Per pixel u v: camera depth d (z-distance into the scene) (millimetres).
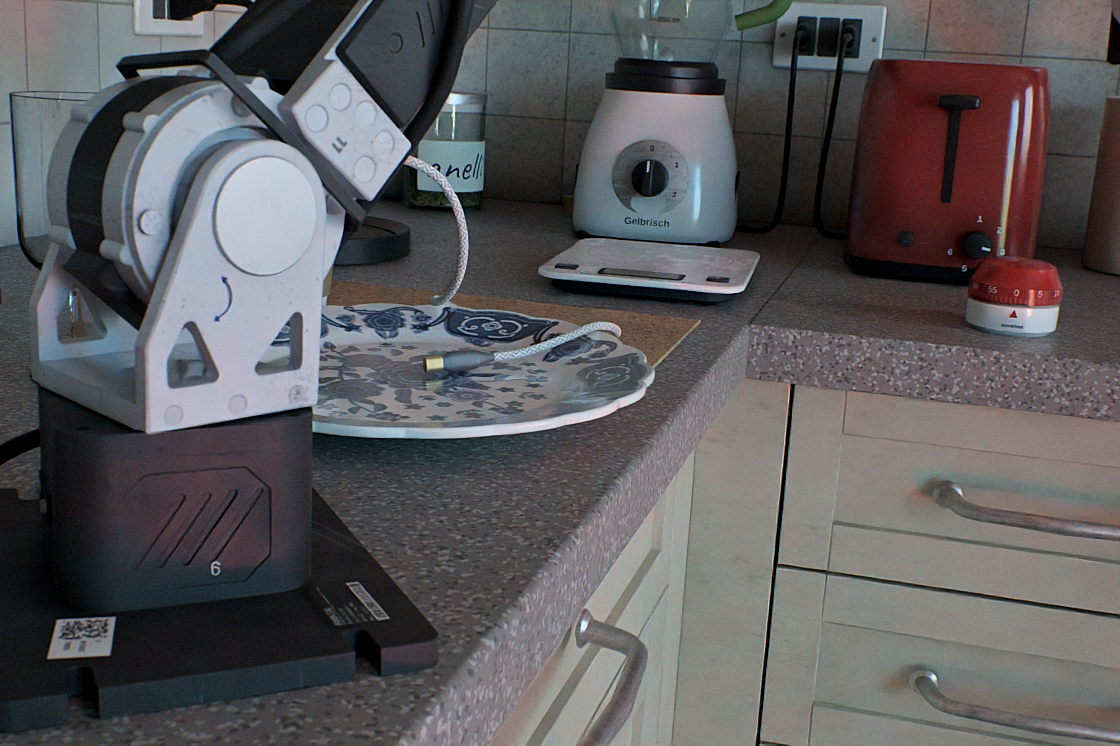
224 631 410
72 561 415
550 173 1619
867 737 1054
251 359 423
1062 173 1463
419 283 1059
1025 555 990
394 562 496
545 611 497
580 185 1348
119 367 447
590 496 580
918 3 1466
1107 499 973
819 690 1064
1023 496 989
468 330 813
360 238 1119
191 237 399
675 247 1202
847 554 1027
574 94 1591
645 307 1013
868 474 1017
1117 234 1299
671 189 1311
